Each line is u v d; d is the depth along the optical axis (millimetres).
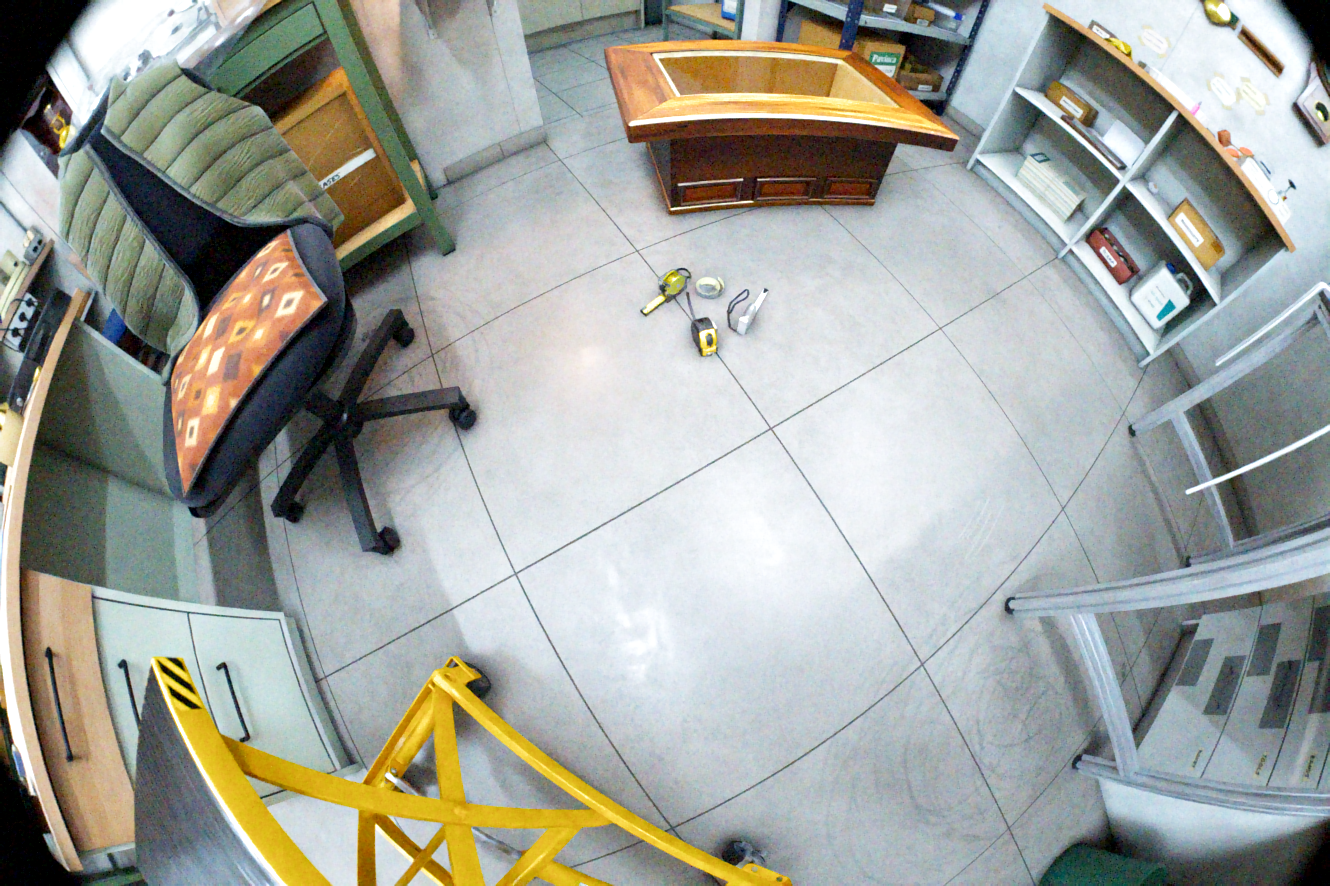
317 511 787
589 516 807
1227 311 674
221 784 105
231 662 426
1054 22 534
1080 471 855
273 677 516
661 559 783
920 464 853
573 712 683
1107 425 907
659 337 942
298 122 486
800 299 990
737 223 1079
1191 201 621
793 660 722
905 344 957
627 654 723
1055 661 693
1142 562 762
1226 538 566
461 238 1067
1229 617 473
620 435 863
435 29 653
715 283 970
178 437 316
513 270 1015
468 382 901
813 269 1027
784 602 759
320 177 645
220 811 90
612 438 860
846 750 659
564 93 1405
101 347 248
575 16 1529
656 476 836
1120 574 755
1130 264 996
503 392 893
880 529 806
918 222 1130
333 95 496
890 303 999
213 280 463
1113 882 260
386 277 1025
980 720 662
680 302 977
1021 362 961
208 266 439
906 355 946
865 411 892
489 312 968
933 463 854
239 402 351
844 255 1051
